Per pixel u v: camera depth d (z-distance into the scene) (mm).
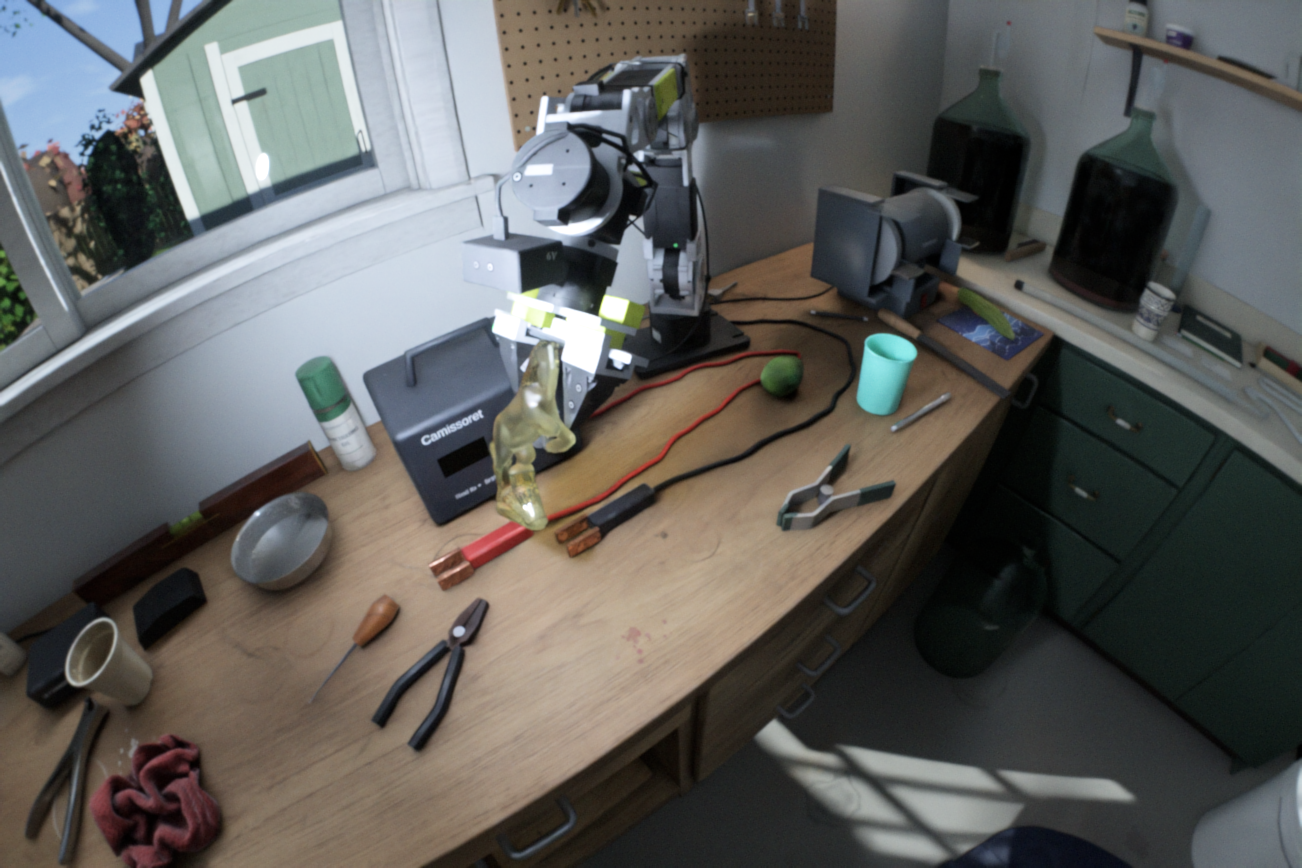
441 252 729
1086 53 875
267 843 316
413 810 359
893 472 630
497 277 353
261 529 589
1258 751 641
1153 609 904
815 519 567
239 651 471
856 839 944
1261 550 626
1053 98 1027
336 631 498
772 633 506
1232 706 719
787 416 728
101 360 454
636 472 655
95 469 506
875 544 710
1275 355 727
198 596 509
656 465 671
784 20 819
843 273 877
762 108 916
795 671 858
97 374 457
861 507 592
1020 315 971
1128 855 715
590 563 561
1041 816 874
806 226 1231
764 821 1010
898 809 981
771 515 595
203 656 461
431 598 532
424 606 524
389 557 577
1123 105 873
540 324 418
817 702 1229
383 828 343
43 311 403
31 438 411
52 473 457
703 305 810
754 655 603
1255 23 451
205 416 603
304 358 671
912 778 1033
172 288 526
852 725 1167
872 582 677
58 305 417
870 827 960
